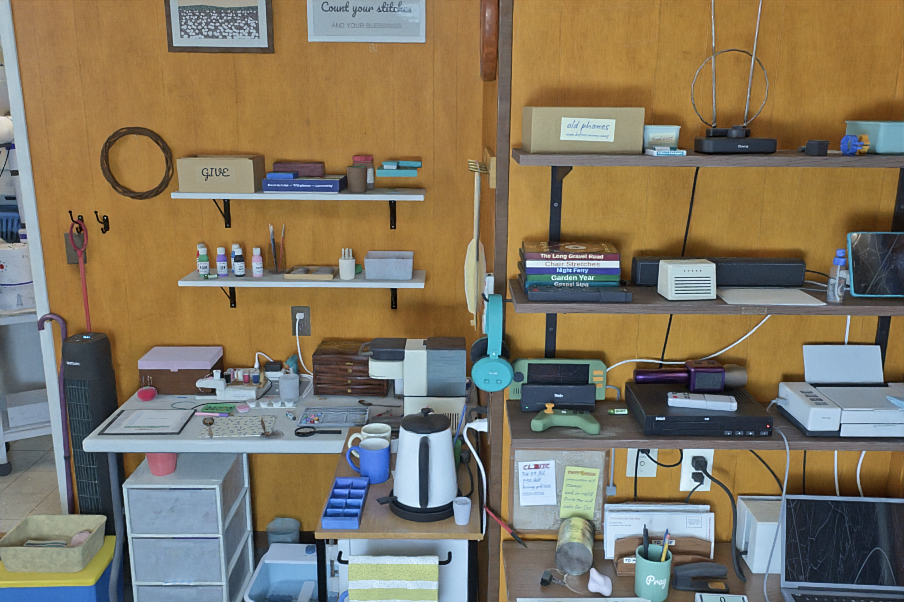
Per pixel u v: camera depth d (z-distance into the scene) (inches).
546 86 65.43
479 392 115.06
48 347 117.89
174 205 113.19
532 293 60.41
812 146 58.26
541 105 65.80
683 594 66.73
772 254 68.89
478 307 82.68
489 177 71.10
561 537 70.15
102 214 113.52
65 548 101.34
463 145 111.08
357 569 69.53
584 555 68.74
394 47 107.88
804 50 64.74
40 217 113.63
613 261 62.05
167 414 102.85
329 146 111.13
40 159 111.63
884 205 67.84
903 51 64.77
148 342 118.21
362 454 79.68
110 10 106.77
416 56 108.16
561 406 67.74
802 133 66.36
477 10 106.71
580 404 67.71
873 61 64.96
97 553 107.34
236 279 108.23
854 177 67.26
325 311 117.02
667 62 64.97
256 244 114.56
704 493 74.49
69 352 108.64
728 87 65.45
